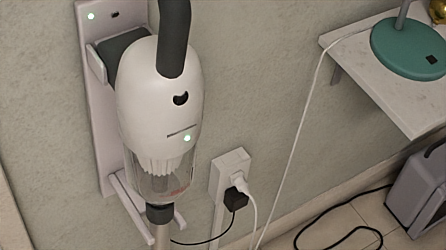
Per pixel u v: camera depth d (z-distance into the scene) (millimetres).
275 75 994
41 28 653
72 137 834
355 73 925
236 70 923
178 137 649
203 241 1372
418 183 1469
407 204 1547
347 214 1636
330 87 1131
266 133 1135
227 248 1468
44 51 683
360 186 1650
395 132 1517
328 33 972
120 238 1144
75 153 866
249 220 1425
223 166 1092
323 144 1319
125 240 1161
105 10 667
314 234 1596
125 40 682
